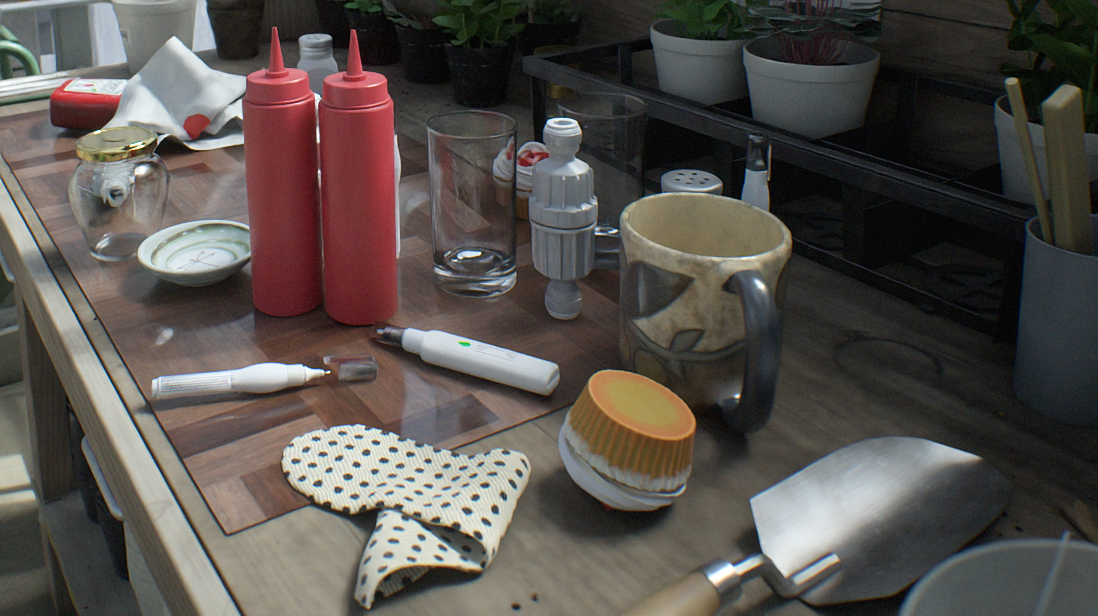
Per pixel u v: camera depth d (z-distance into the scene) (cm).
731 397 58.2
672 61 106.7
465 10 119.8
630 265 61.0
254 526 52.1
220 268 75.9
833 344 66.9
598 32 139.9
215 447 58.4
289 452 57.2
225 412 61.8
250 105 70.8
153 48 140.3
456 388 63.3
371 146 68.9
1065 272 55.4
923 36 98.4
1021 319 59.1
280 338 70.0
